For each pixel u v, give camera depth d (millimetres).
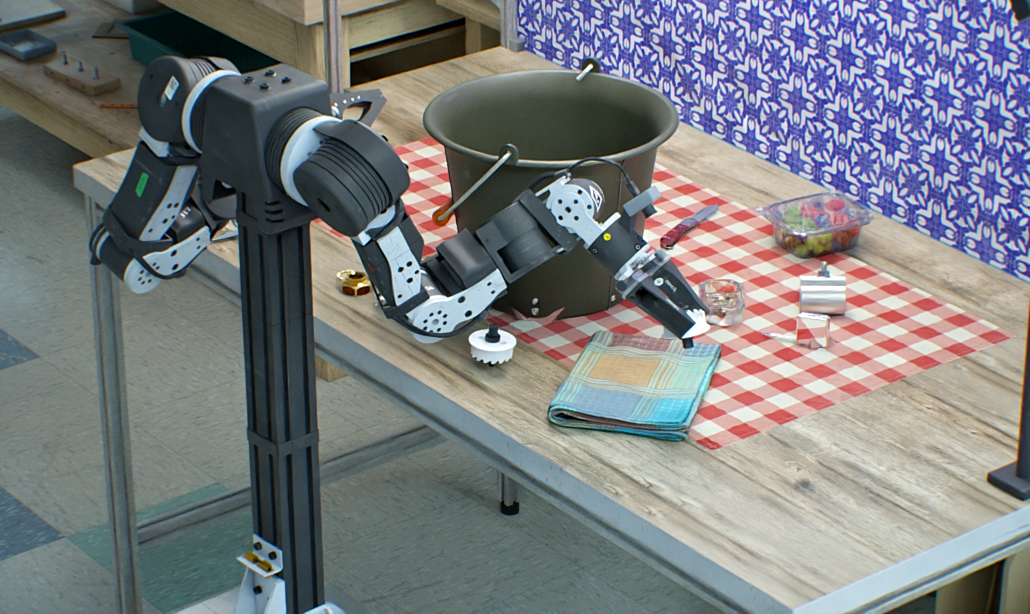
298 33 5129
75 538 4878
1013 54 3738
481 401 3543
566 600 4698
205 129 3367
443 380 3593
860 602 3179
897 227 3994
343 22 5112
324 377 5386
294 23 5130
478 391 3567
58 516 4944
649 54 4351
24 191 6180
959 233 3914
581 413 3470
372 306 3780
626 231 3425
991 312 3756
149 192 3487
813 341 3662
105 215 3539
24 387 5371
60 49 6243
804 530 3262
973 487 3346
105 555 4828
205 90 3394
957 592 4276
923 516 3288
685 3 4249
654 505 3315
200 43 6254
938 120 3886
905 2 3874
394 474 5073
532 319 3737
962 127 3853
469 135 3828
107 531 4899
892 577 3199
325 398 5328
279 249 3406
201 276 3998
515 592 4721
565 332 3708
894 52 3919
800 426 3482
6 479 5059
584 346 3673
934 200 3936
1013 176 3800
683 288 3472
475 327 3724
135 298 5707
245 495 4568
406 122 4339
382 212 3294
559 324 3729
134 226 3506
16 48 6244
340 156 3222
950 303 3780
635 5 4345
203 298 5706
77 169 4194
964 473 3376
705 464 3400
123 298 5708
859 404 3531
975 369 3612
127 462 4401
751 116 4200
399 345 3680
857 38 3971
